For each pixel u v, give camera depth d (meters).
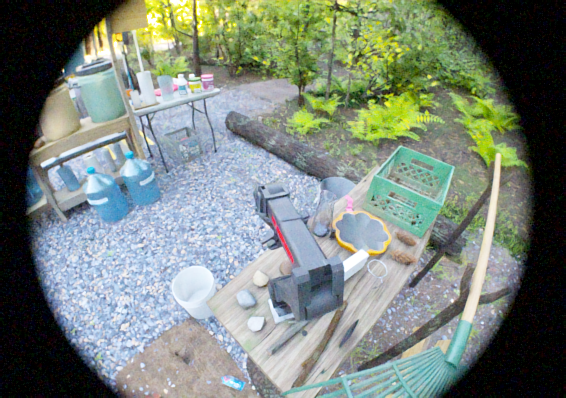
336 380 0.350
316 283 0.383
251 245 1.702
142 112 1.846
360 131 3.158
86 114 3.854
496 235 1.839
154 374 1.022
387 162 1.051
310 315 0.365
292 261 0.396
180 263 1.560
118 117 1.747
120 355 1.074
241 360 1.117
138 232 1.745
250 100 4.372
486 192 0.898
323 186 1.801
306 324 0.659
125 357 1.067
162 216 1.889
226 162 2.585
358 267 0.794
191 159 2.576
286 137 2.535
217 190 2.187
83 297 1.292
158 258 1.576
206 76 2.182
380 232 0.936
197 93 2.166
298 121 3.413
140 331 1.184
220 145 2.881
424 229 0.919
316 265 0.351
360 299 0.737
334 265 0.353
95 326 1.169
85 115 3.801
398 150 1.168
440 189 1.118
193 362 1.090
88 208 1.931
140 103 1.860
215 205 2.022
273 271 0.810
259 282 0.747
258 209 0.554
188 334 1.198
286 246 0.414
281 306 0.644
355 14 3.172
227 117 3.041
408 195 0.896
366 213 1.006
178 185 2.223
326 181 1.789
